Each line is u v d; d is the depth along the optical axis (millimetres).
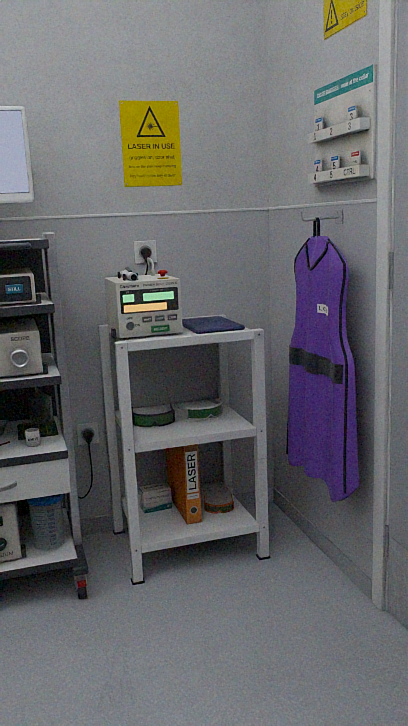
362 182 1906
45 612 2106
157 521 2398
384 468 1933
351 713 1623
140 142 2399
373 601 2071
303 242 2311
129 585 2241
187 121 2436
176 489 2473
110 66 2322
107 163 2382
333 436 1997
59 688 1756
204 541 2293
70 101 2306
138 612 2083
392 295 1823
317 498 2417
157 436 2219
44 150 2312
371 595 2094
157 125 2405
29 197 2155
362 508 2095
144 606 2115
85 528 2614
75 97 2308
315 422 2145
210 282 2575
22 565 2107
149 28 2336
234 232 2564
